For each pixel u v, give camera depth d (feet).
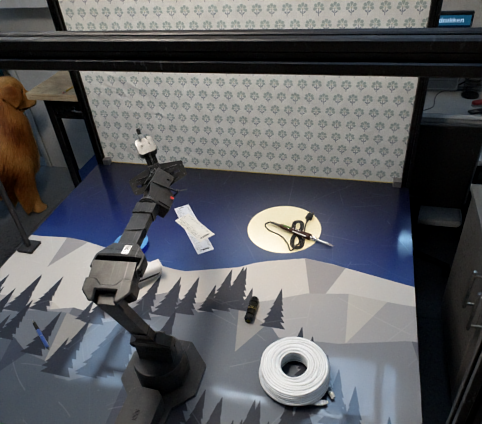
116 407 3.615
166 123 6.111
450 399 5.892
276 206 5.567
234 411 3.507
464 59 1.129
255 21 4.987
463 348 5.321
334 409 3.454
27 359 4.055
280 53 1.241
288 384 3.446
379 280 4.462
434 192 6.030
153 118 6.117
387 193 5.593
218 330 4.138
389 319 4.079
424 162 5.762
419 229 8.136
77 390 3.765
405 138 5.353
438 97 7.565
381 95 5.118
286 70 1.243
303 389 3.404
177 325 4.222
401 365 3.704
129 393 3.508
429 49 1.116
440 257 7.950
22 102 9.103
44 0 8.463
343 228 5.133
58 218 5.742
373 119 5.314
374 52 1.155
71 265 5.011
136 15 5.302
